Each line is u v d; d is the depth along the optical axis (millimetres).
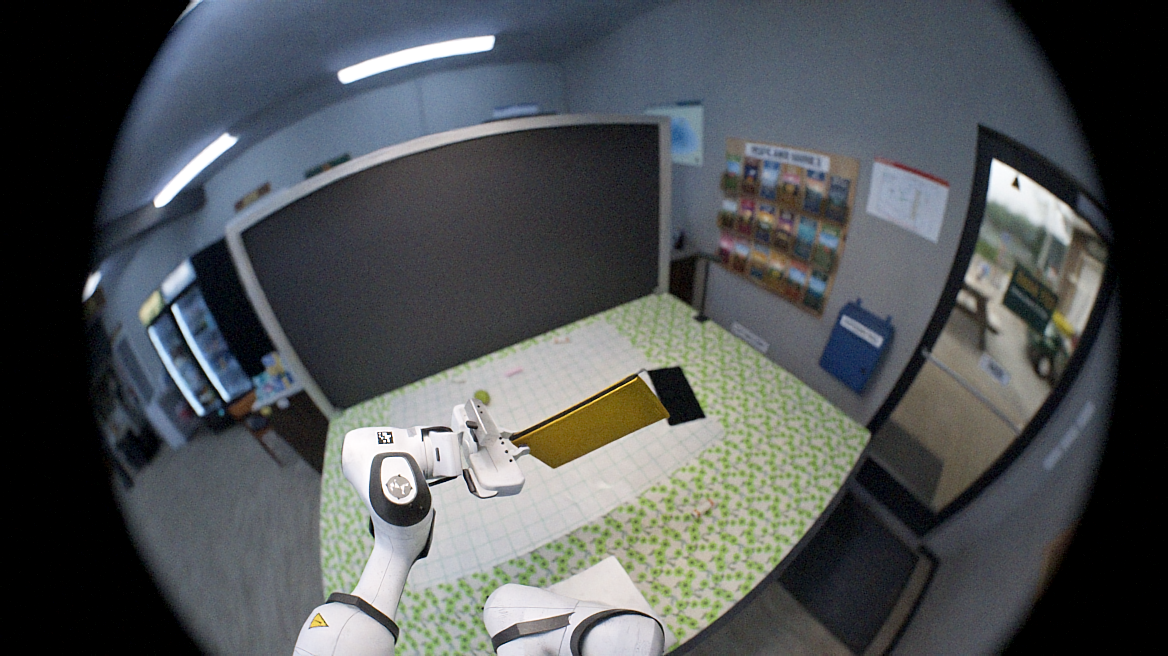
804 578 927
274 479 1286
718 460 824
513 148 955
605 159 1156
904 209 746
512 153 963
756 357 1190
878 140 727
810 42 729
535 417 1019
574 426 507
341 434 908
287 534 958
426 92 2124
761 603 893
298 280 715
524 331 1366
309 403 1102
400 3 686
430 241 962
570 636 229
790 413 926
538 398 1093
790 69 902
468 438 444
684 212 2017
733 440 876
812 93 883
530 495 771
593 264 1387
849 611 663
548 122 931
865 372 1004
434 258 1000
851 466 694
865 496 1190
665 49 1456
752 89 1141
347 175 682
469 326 1207
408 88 2000
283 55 484
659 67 1586
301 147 1638
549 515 718
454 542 629
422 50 1347
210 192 1015
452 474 346
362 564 503
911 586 573
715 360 1200
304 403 1083
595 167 1154
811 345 1425
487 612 255
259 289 607
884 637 417
